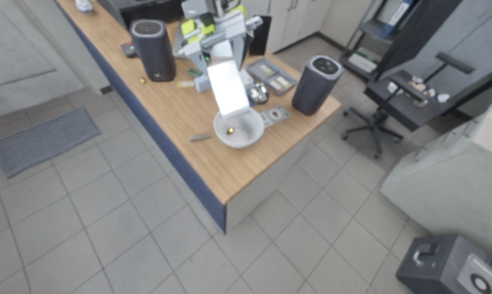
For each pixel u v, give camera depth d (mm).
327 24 2648
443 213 1335
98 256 1212
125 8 779
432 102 1471
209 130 632
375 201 1576
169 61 664
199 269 1223
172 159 1141
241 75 734
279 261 1289
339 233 1419
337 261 1322
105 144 1613
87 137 1617
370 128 1840
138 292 1140
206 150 592
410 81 1507
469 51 1548
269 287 1210
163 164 1569
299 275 1259
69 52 1515
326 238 1392
